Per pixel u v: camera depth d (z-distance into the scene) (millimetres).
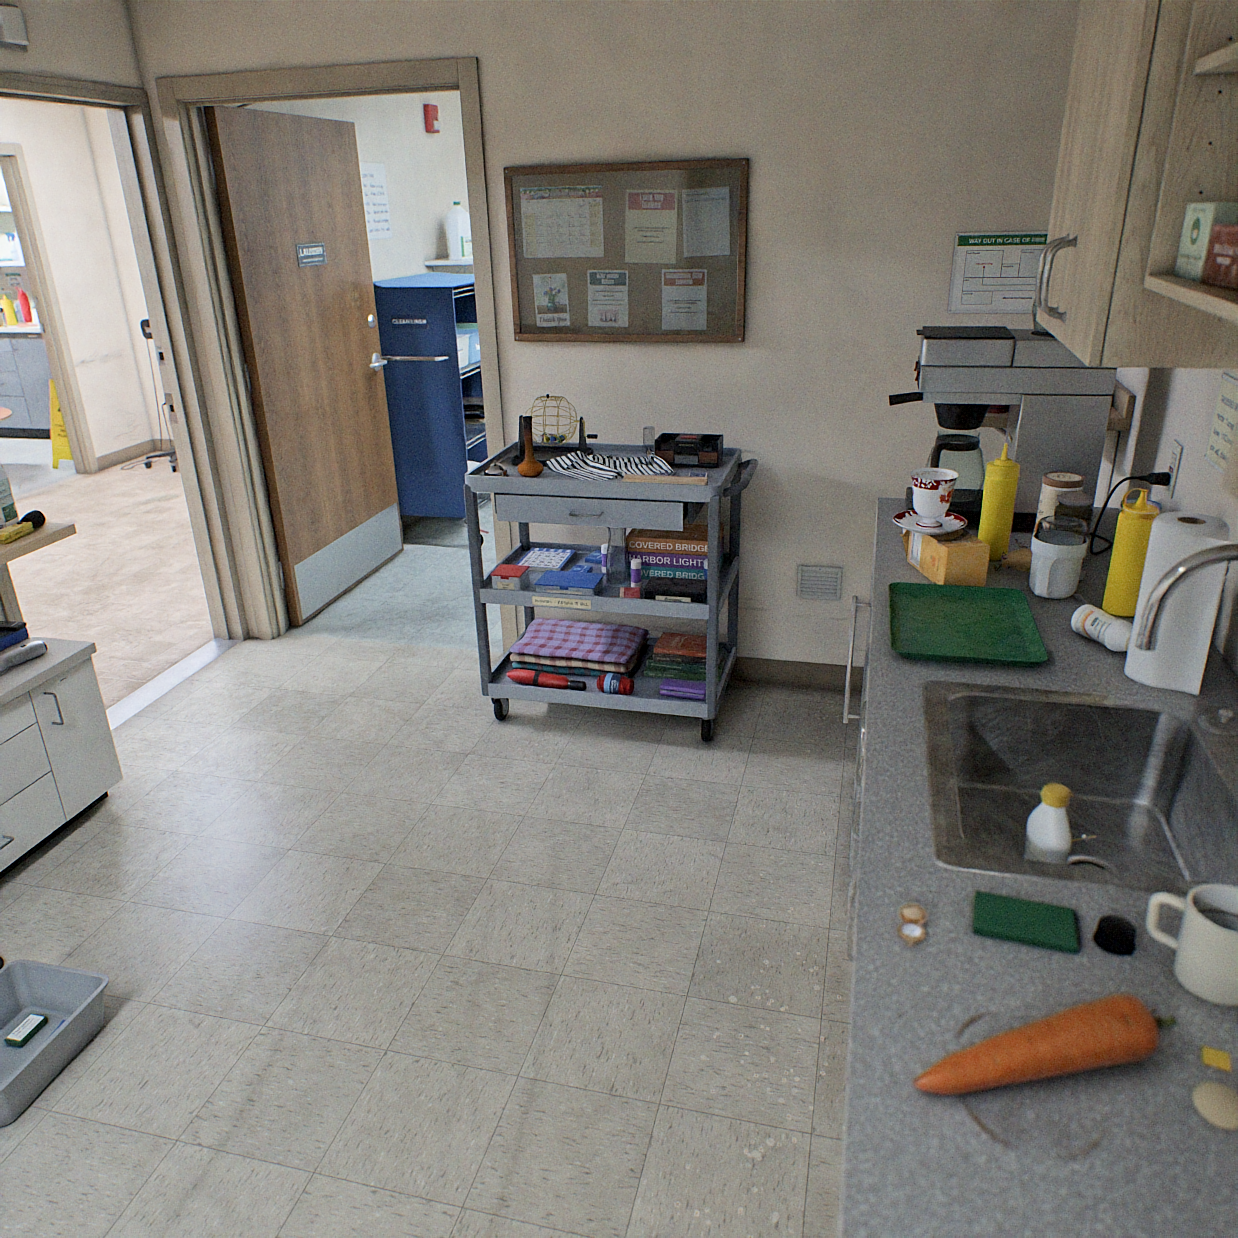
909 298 3096
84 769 2931
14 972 2275
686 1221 1782
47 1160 1933
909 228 3019
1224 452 1847
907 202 2993
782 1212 1793
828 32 2873
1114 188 1471
